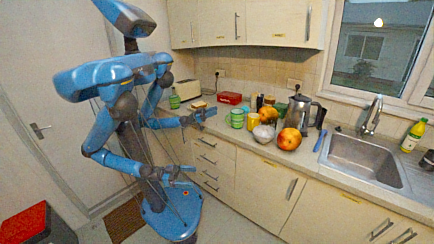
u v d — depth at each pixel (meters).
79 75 0.376
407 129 0.636
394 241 0.442
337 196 0.587
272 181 0.846
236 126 0.970
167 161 1.876
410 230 0.379
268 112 0.949
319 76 0.913
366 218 0.512
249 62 1.248
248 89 1.372
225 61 1.410
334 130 0.887
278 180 0.812
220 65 1.471
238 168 1.012
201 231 1.220
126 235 1.152
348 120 0.877
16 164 0.749
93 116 1.219
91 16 0.953
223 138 0.961
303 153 0.727
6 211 0.733
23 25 0.678
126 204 1.451
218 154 1.102
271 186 0.866
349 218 0.572
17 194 0.775
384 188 0.462
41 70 0.830
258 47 1.133
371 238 0.482
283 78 1.106
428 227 0.342
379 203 0.442
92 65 0.406
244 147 0.868
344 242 0.627
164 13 1.254
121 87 0.450
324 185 0.619
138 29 0.525
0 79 0.670
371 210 0.488
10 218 0.721
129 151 0.812
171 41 1.359
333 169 0.601
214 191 1.383
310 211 0.725
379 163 0.705
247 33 0.854
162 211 1.130
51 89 0.912
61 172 1.100
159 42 1.332
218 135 0.982
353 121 0.855
